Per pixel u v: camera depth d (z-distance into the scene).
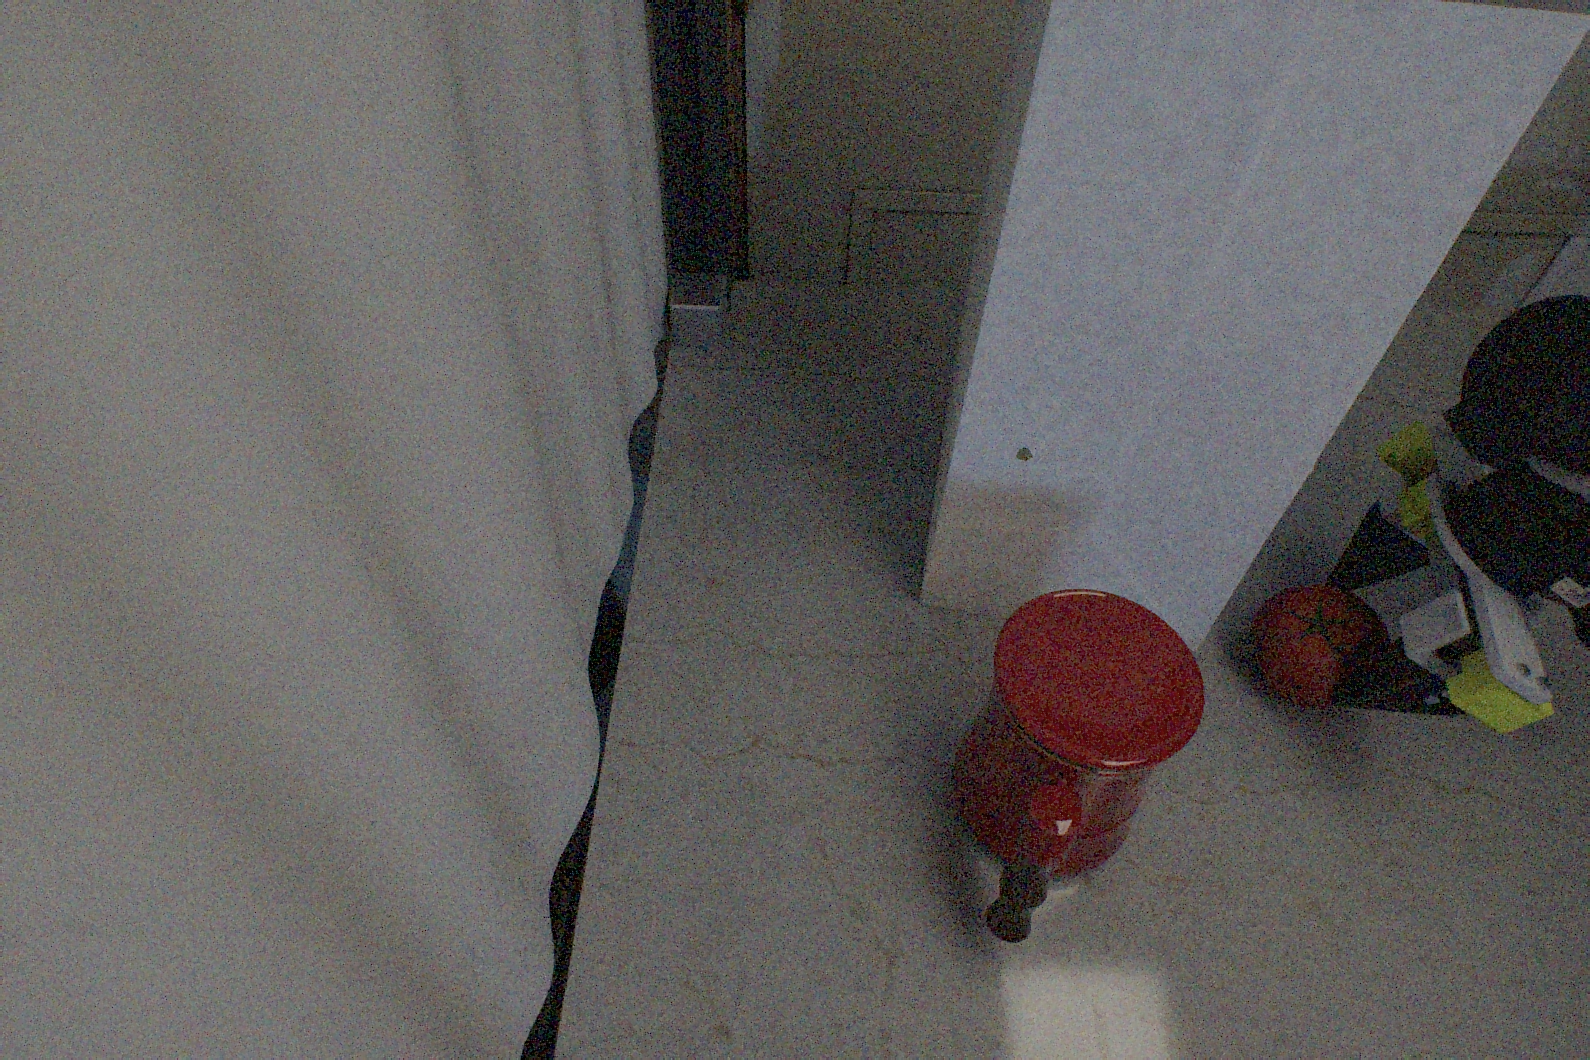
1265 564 0.594
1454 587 0.439
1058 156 0.354
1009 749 0.418
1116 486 0.472
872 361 0.702
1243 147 0.335
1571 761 0.515
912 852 0.475
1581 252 0.967
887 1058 0.417
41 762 0.127
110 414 0.148
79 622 0.137
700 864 0.468
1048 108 0.342
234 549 0.180
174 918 0.156
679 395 0.675
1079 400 0.436
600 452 0.518
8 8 0.122
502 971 0.370
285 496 0.192
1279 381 0.406
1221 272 0.372
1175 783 0.501
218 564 0.177
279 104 0.196
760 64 0.846
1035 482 0.479
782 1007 0.429
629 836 0.476
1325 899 0.465
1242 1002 0.435
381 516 0.251
